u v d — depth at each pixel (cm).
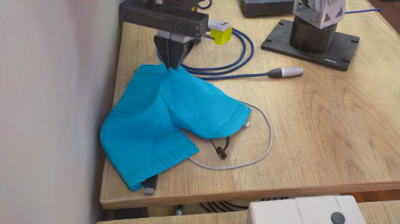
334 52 73.9
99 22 66.9
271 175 53.0
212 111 57.9
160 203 51.9
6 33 29.4
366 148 56.3
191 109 57.0
